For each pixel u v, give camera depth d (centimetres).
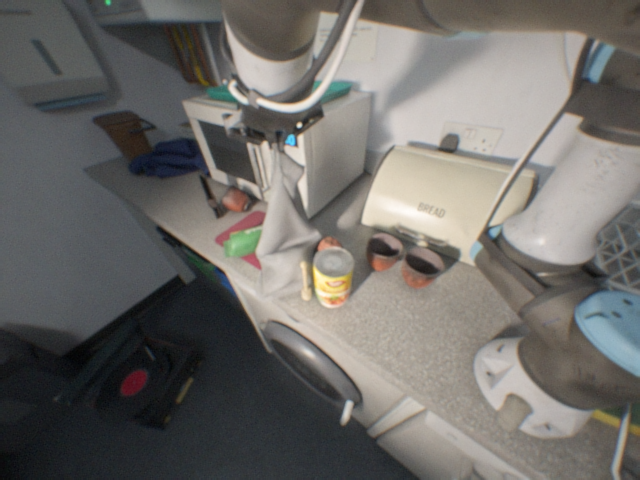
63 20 72.0
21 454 97.6
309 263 48.0
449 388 34.6
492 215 30.1
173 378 102.7
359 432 100.0
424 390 34.5
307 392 111.5
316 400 109.0
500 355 32.7
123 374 106.6
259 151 58.7
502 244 29.6
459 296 46.3
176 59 100.9
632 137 17.2
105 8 73.7
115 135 85.9
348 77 71.1
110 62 91.8
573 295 24.5
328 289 40.9
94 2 75.2
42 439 101.1
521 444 29.8
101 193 105.4
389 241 50.7
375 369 38.6
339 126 57.9
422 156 57.5
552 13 5.7
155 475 91.9
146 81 103.2
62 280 106.1
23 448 98.8
